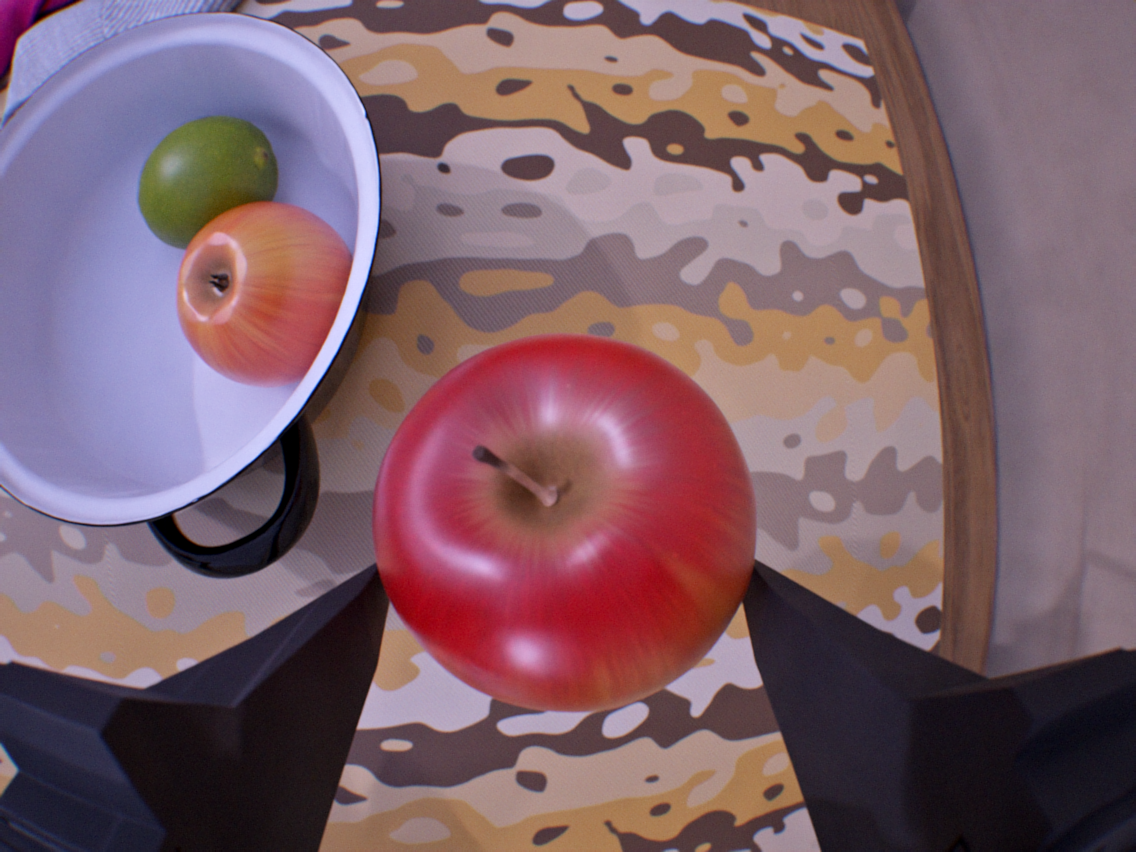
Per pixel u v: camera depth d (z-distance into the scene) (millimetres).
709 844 285
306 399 174
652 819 279
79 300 232
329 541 256
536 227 286
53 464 179
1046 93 284
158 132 228
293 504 197
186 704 57
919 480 326
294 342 203
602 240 292
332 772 90
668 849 279
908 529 323
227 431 248
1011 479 370
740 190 312
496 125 285
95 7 221
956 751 54
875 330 325
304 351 210
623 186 297
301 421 206
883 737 69
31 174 175
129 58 172
